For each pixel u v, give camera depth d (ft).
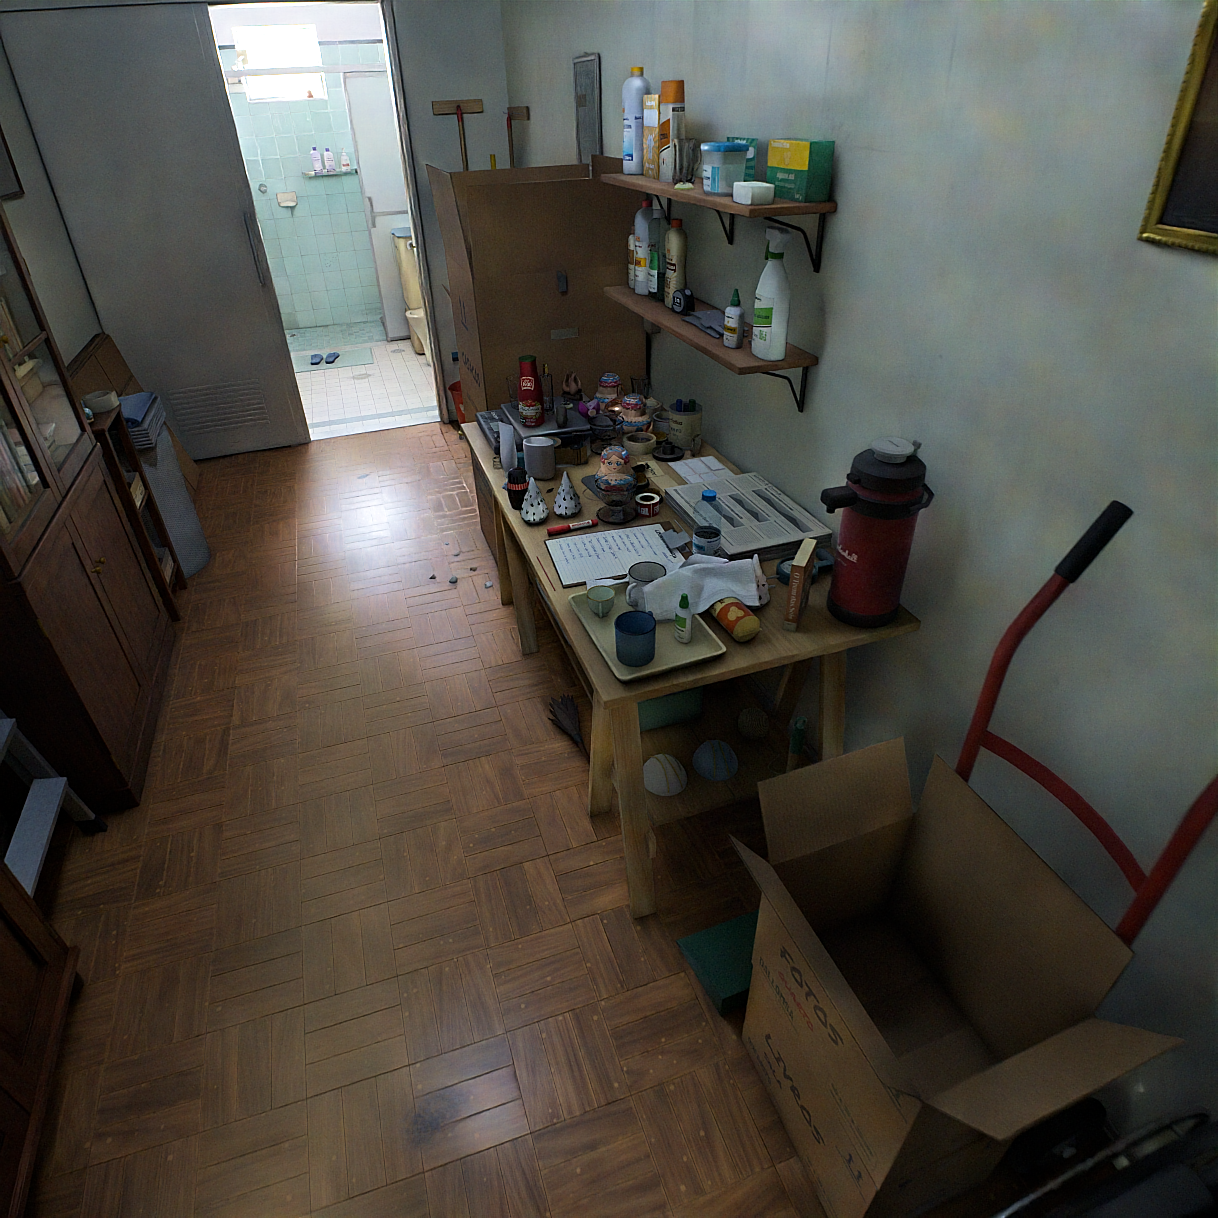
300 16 18.431
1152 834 3.873
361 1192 4.519
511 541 8.410
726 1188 4.498
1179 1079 3.970
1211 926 3.638
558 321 8.485
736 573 5.232
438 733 7.884
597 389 9.066
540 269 8.122
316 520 11.955
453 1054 5.205
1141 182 3.238
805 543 5.050
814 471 6.261
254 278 12.870
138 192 11.692
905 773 4.335
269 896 6.295
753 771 6.175
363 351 19.906
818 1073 4.045
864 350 5.321
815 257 5.574
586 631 5.172
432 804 7.091
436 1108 4.916
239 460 14.088
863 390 5.428
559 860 6.538
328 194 20.675
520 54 11.590
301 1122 4.853
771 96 5.701
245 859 6.612
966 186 4.159
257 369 13.648
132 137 11.301
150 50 10.826
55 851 6.709
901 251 4.760
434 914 6.129
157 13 10.629
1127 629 3.788
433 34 11.979
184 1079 5.081
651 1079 5.038
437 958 5.807
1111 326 3.530
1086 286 3.607
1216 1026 3.702
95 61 10.680
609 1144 4.724
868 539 4.768
